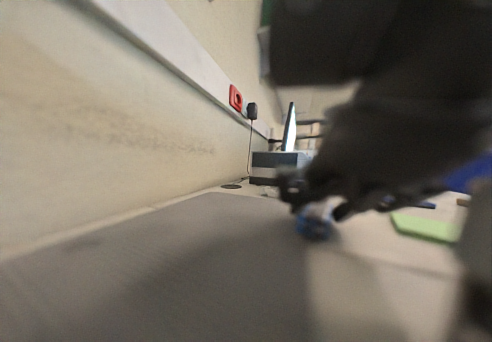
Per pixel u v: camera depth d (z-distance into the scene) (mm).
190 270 92
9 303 68
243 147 605
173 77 255
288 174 122
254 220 175
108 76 171
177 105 269
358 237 148
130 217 176
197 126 326
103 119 171
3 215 118
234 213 195
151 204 239
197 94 316
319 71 66
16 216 123
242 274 91
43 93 130
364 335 63
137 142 209
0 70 111
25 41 119
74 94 148
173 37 226
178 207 211
